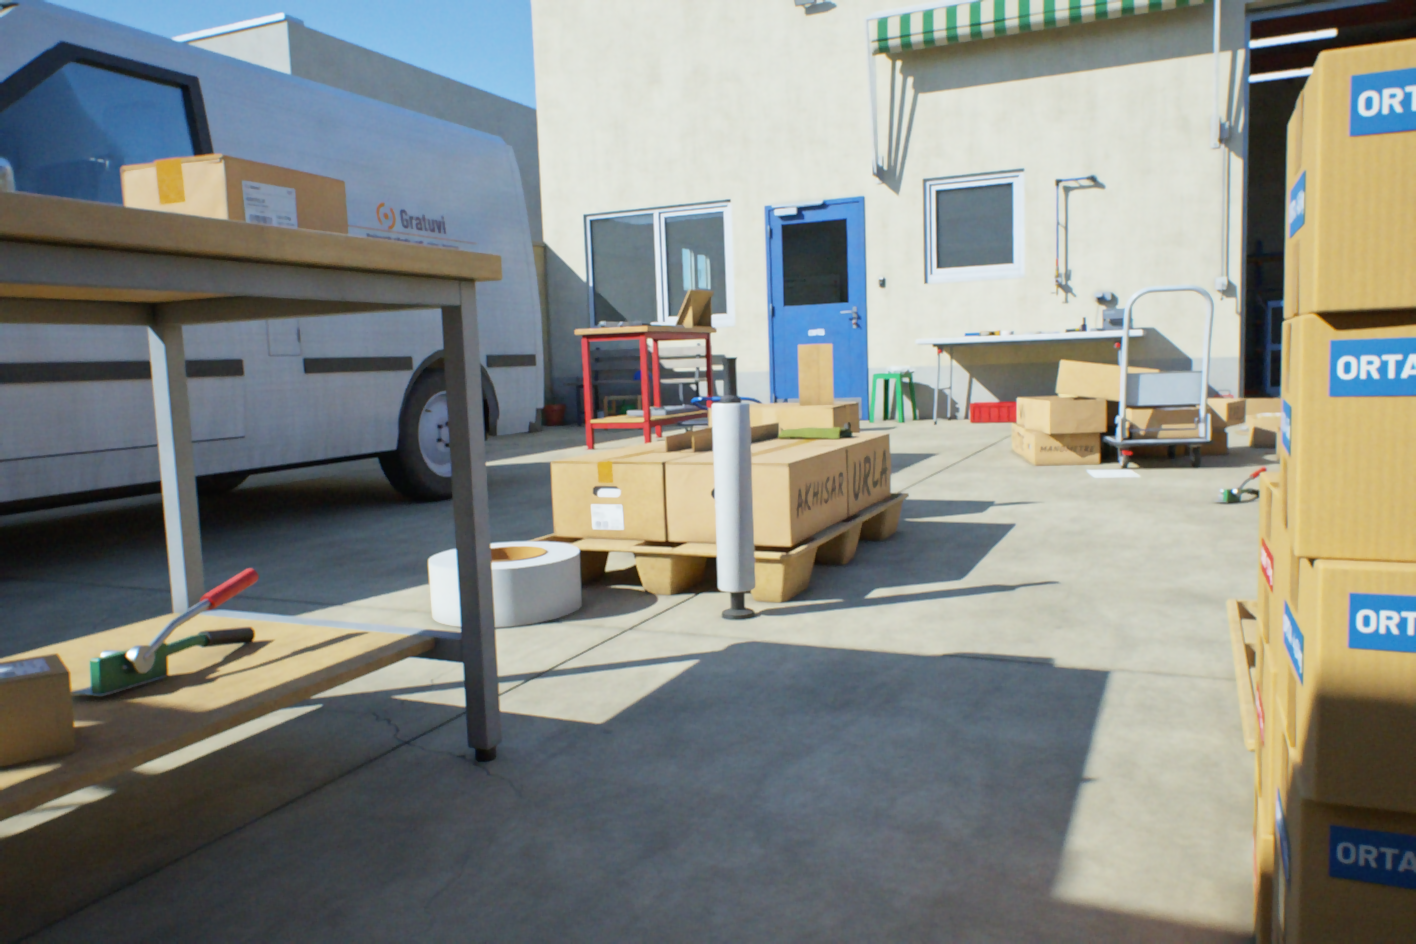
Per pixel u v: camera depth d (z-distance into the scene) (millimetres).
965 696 1912
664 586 2819
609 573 3150
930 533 3646
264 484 6106
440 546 3741
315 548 3795
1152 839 1335
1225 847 1307
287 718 1926
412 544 3806
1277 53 12820
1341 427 676
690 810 1469
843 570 3071
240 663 1568
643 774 1603
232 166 1458
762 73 10088
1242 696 1459
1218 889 1208
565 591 2618
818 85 9876
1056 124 9057
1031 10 8709
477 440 1632
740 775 1586
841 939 1131
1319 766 687
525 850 1366
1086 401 5498
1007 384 9460
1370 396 668
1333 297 660
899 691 1953
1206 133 8595
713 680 2061
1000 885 1233
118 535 4291
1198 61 8563
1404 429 662
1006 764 1592
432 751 1732
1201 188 8653
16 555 3881
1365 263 651
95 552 3884
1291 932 756
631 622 2545
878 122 9683
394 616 2697
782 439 3475
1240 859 1276
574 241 11139
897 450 6817
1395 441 664
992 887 1229
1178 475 5004
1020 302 9338
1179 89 8641
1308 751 714
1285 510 783
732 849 1347
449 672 2180
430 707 1958
